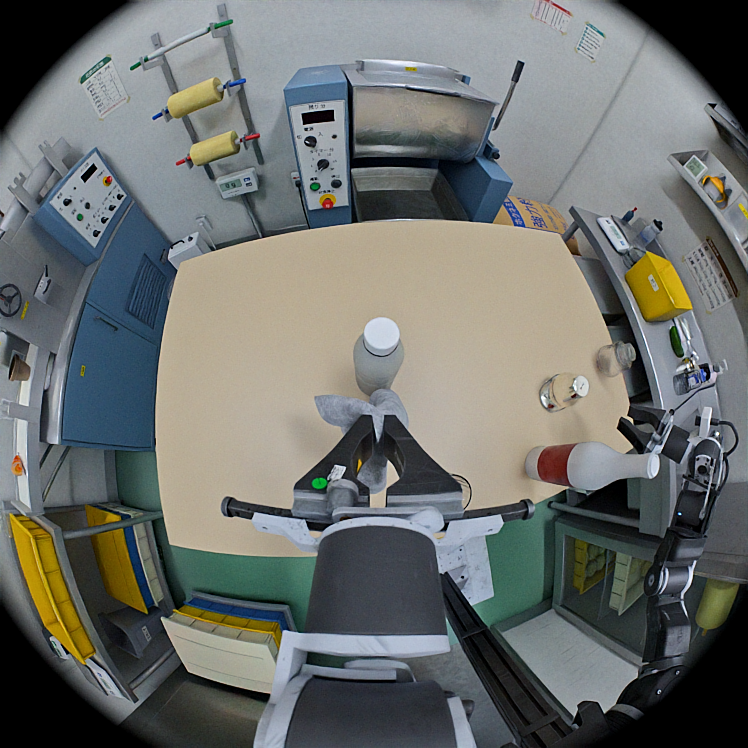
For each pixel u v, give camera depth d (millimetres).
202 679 359
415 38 398
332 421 232
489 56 431
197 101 417
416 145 659
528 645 575
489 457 440
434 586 68
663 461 420
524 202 1106
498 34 303
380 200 1080
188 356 478
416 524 92
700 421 147
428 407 466
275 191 1153
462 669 726
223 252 567
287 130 805
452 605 428
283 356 486
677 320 526
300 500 117
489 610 887
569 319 544
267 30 285
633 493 562
